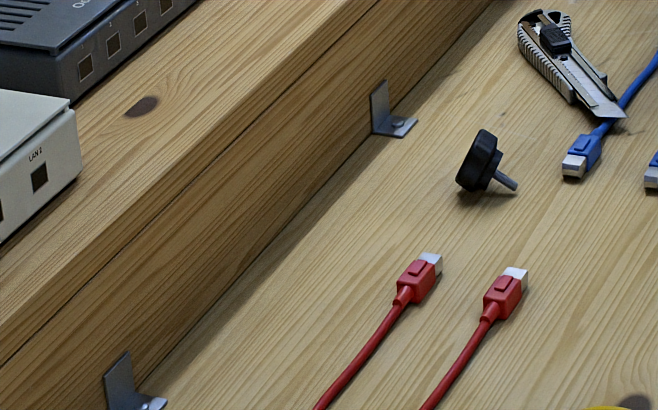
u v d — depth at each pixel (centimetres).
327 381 102.5
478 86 131.0
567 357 102.3
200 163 106.8
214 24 119.5
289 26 118.2
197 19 120.4
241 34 117.8
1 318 92.2
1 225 97.5
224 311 109.5
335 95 120.9
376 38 125.4
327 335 106.3
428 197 118.5
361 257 113.1
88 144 107.1
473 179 116.4
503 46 136.0
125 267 101.1
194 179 106.6
